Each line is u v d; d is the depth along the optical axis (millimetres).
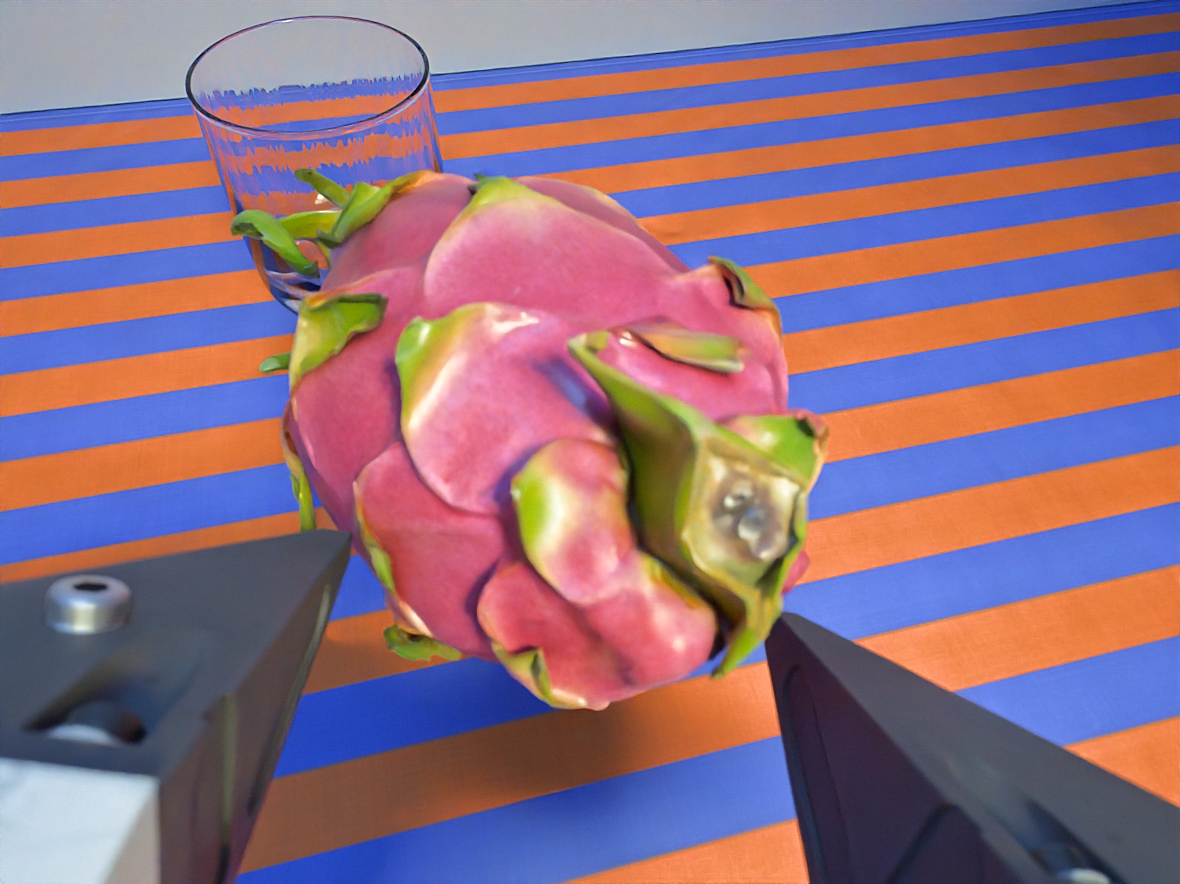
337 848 224
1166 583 283
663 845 227
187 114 449
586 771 239
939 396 334
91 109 449
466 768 238
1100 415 330
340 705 249
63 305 353
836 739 97
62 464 301
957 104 477
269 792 233
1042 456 316
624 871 223
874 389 336
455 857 224
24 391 323
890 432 322
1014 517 298
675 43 503
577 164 430
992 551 289
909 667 261
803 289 373
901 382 339
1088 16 551
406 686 253
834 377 339
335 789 234
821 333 356
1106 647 268
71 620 70
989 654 265
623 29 489
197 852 68
